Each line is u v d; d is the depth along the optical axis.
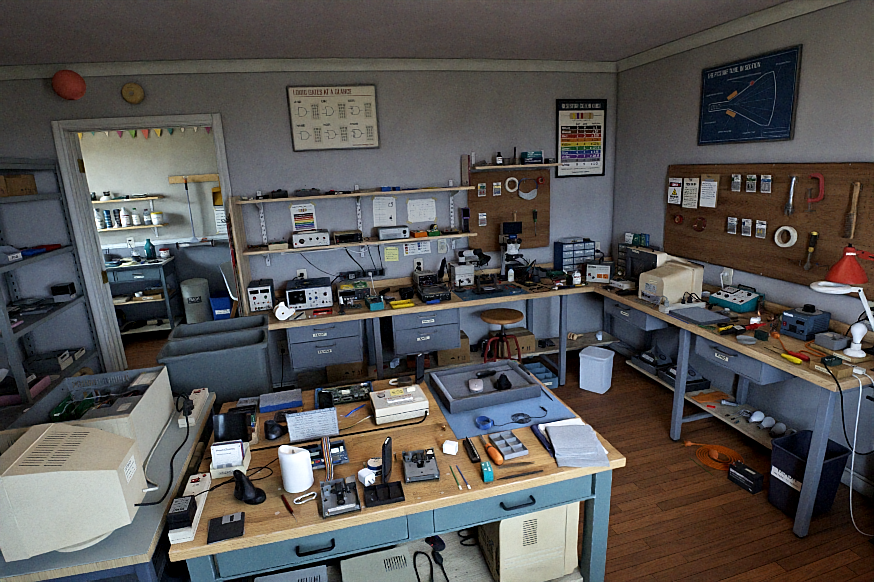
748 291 2.775
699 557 1.984
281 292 3.540
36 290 3.138
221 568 1.244
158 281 5.359
